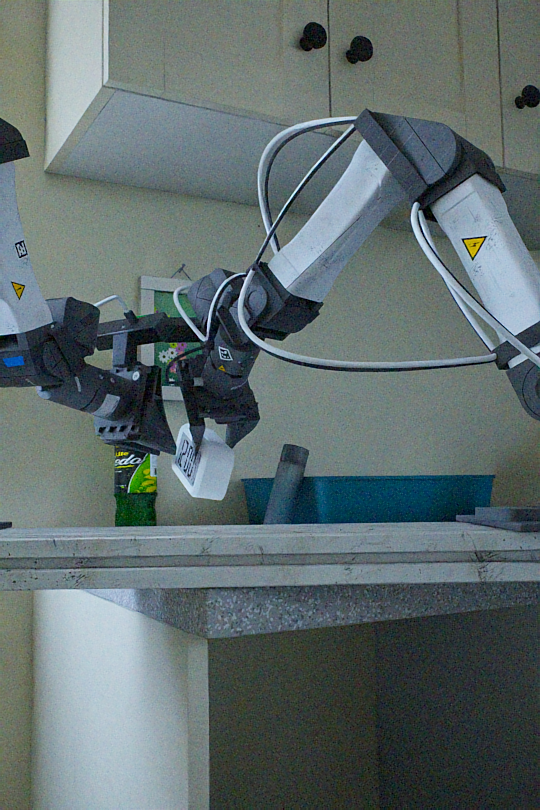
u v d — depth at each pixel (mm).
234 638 1324
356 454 1463
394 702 1391
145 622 763
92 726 901
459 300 788
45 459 1208
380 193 877
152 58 989
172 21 1015
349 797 1397
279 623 669
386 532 649
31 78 1247
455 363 761
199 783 668
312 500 1136
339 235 902
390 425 1503
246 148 1161
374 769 1425
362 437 1472
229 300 983
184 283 1315
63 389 948
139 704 770
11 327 873
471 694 1226
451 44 1228
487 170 821
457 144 795
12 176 867
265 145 1152
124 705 808
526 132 1275
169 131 1102
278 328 974
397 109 1159
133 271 1297
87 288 1260
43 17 1264
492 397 1624
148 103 1021
